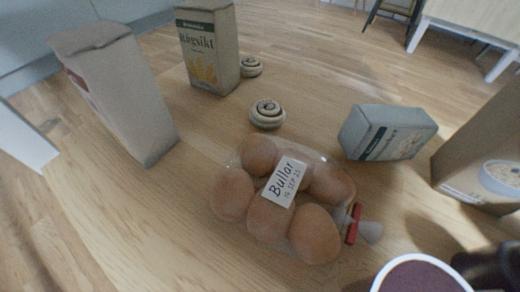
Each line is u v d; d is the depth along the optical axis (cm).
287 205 22.3
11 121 23.6
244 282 20.7
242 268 21.7
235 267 21.8
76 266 39.2
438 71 117.1
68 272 38.1
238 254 22.8
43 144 28.9
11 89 87.9
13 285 34.2
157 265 21.3
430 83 104.2
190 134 36.2
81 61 16.2
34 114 77.7
